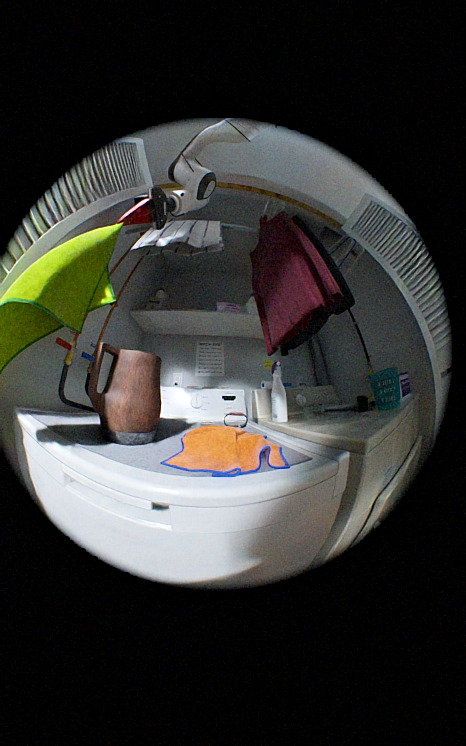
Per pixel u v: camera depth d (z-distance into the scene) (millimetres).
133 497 75
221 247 457
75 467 71
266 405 679
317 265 181
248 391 922
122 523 59
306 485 88
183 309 780
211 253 1192
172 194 231
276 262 337
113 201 205
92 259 145
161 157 272
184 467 127
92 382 155
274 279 357
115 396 175
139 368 215
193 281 1297
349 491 96
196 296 1214
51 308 84
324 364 931
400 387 212
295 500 87
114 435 156
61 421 147
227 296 1243
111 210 304
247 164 369
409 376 251
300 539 55
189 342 1029
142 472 104
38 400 183
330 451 132
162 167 361
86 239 117
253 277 566
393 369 211
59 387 266
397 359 339
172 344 1012
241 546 60
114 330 629
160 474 108
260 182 362
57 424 124
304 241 200
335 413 441
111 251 192
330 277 162
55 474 59
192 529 71
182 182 215
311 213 461
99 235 142
